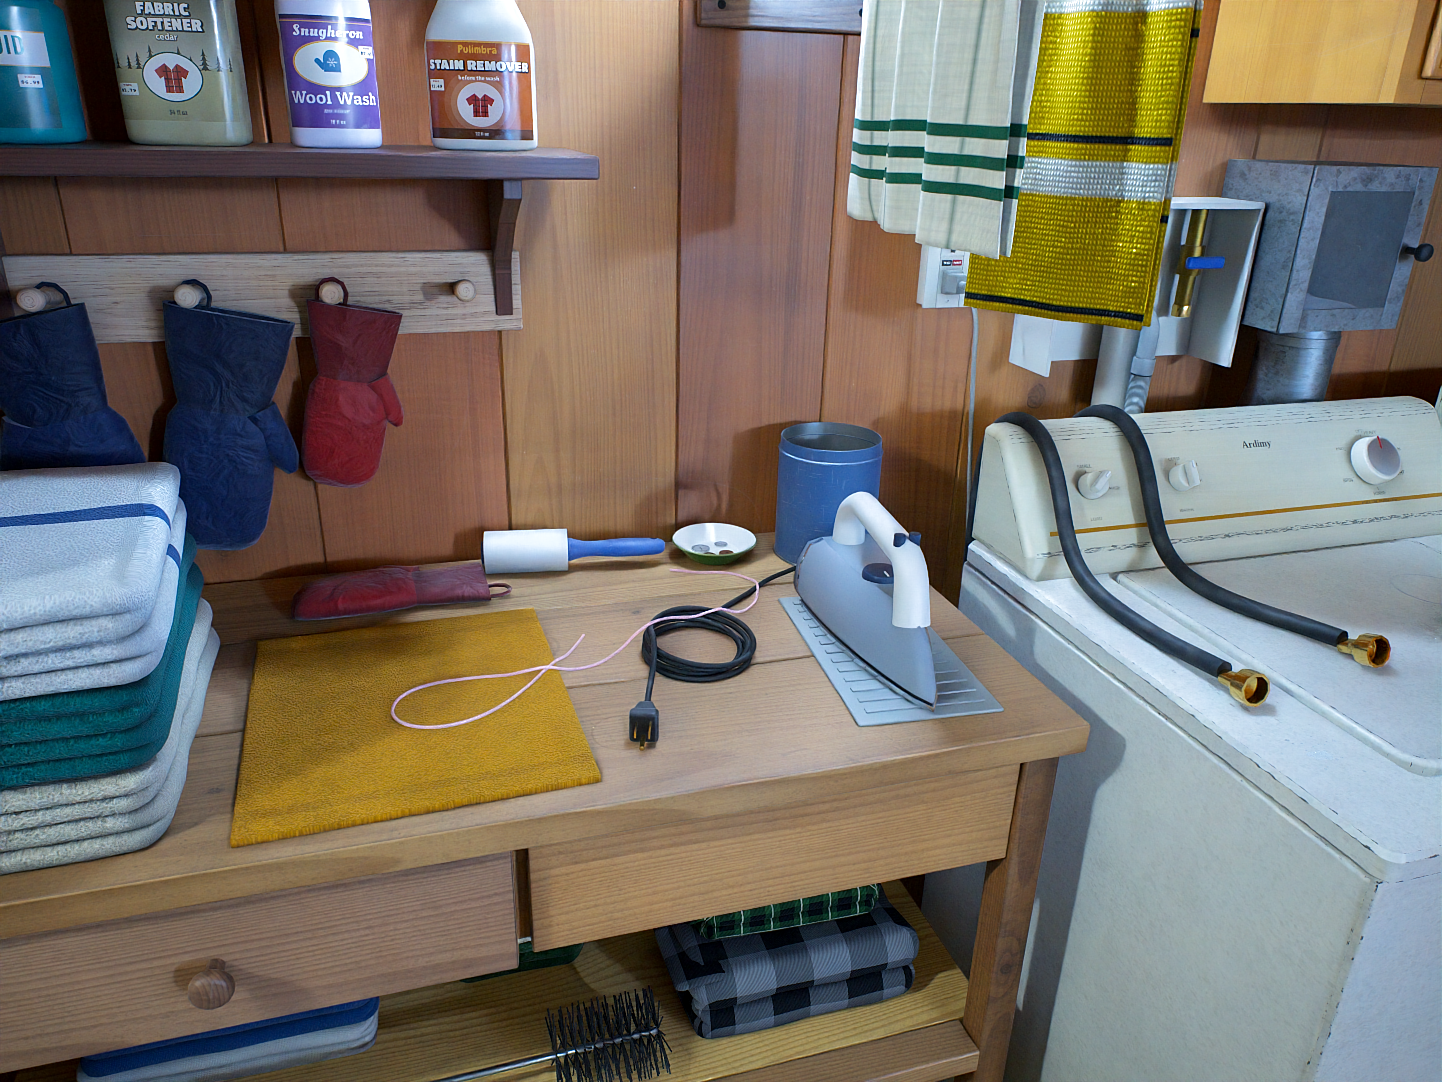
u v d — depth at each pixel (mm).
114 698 749
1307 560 1289
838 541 1187
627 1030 1125
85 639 728
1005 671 1090
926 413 1447
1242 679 957
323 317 1123
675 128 1206
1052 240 1107
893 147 932
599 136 1185
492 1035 1168
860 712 1000
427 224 1165
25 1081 1098
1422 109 1504
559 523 1346
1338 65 1192
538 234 1205
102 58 1021
